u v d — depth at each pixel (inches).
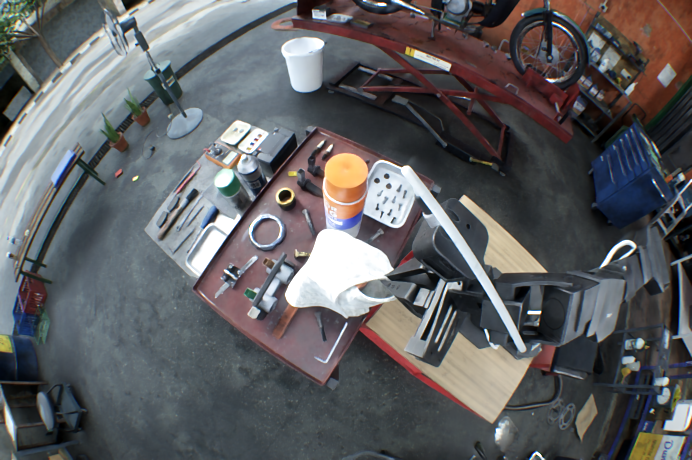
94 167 69.92
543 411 37.82
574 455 28.23
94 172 65.91
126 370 43.39
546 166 66.17
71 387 37.65
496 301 5.14
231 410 42.22
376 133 68.81
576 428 32.66
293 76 70.43
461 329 19.77
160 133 72.83
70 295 49.80
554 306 5.22
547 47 30.38
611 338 41.87
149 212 60.45
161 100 81.38
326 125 70.12
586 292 4.41
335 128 69.60
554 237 56.16
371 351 47.66
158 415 39.74
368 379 45.41
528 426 36.89
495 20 32.04
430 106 74.19
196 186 32.61
